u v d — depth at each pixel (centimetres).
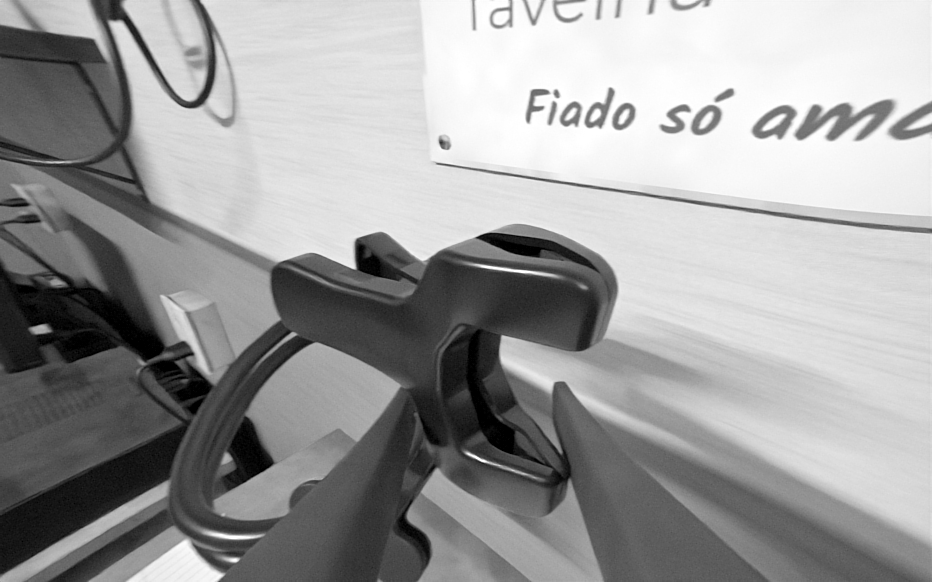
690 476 21.8
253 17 29.9
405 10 21.6
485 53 19.3
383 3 22.3
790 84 13.3
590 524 8.6
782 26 13.0
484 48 19.2
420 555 21.3
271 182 37.9
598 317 7.4
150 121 50.7
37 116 84.4
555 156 19.0
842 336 15.4
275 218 40.3
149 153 55.7
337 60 26.3
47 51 48.2
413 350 10.2
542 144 19.2
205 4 33.1
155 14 38.7
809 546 19.5
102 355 85.7
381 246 12.7
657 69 15.3
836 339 15.5
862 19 12.3
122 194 73.1
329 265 11.7
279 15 28.1
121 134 33.6
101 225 95.6
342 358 43.3
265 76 31.9
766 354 17.1
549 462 10.3
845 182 13.4
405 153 25.7
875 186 13.1
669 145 16.0
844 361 15.6
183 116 44.2
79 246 129.3
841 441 16.9
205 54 36.2
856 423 16.3
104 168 73.1
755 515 20.4
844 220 13.8
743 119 14.3
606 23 15.7
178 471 16.3
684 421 20.7
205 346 65.9
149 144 54.3
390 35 22.9
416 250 28.7
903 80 12.2
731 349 17.9
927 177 12.6
